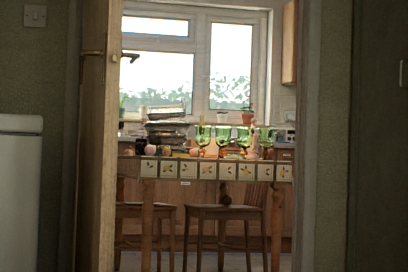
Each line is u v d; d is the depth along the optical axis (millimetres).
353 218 3305
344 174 3403
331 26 3411
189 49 7409
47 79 3148
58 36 3162
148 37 7351
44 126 3140
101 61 2448
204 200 6652
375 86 3174
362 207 3244
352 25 3431
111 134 2298
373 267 3122
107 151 2294
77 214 3109
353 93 3360
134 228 6513
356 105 3325
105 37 2344
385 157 3061
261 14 7569
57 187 3144
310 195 3353
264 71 7558
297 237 3386
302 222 3353
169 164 4299
